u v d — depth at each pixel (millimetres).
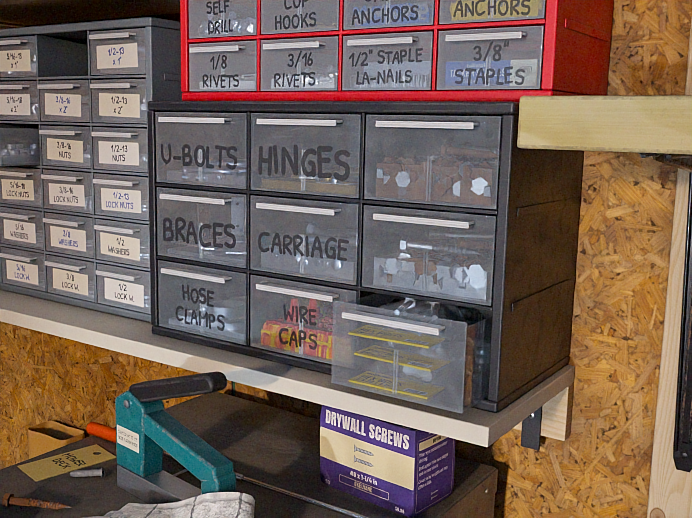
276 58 913
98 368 1377
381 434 808
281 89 927
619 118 543
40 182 1259
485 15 743
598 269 870
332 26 840
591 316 881
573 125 561
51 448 1381
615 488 890
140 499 826
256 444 974
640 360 857
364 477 829
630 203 843
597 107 550
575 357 897
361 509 815
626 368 867
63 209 1136
